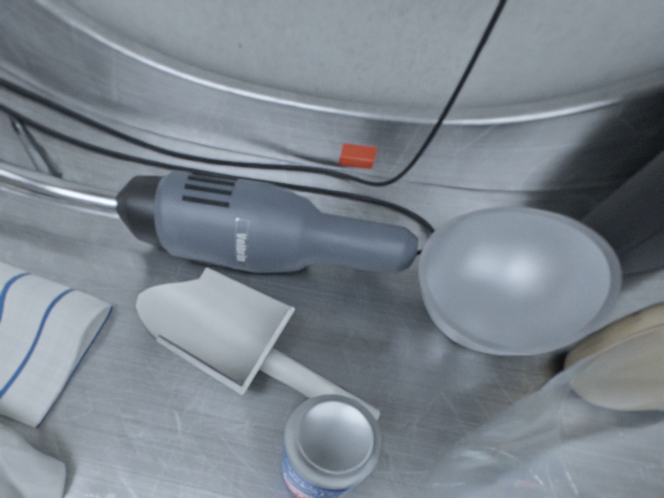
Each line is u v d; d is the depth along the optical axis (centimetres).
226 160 46.4
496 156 42.3
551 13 37.3
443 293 40.1
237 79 42.9
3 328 38.0
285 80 41.9
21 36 46.0
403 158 43.7
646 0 37.6
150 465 34.5
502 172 43.5
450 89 40.2
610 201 39.7
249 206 34.3
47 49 45.7
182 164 46.8
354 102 41.4
